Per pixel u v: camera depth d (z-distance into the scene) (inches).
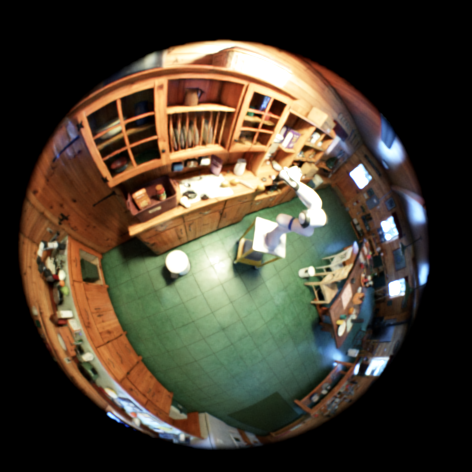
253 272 78.09
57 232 21.61
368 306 92.24
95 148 11.31
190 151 31.48
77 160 12.92
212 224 67.55
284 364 58.69
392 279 65.81
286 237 91.86
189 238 69.37
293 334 68.07
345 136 44.02
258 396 45.20
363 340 53.72
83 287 32.42
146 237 45.16
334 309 47.97
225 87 16.45
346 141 55.30
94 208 33.43
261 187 50.00
